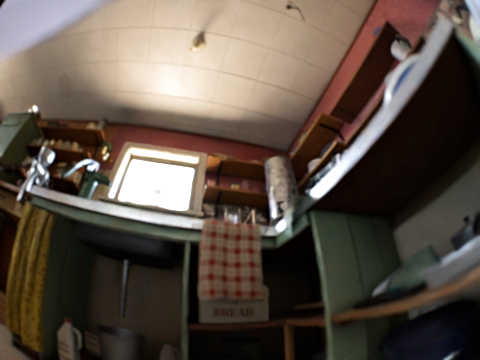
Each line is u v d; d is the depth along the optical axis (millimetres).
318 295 1257
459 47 126
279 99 1660
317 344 1016
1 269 406
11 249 578
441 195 525
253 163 1639
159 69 1323
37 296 305
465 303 173
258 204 1599
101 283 903
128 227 694
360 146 445
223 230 739
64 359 256
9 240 596
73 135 1297
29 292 283
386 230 758
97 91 1343
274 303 1214
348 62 1212
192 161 1796
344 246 627
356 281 552
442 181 525
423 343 178
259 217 1597
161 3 847
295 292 1304
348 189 581
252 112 1778
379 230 740
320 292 1246
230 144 2011
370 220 756
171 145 1764
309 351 1017
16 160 793
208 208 1502
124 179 1512
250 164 1645
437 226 523
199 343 908
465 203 386
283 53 1286
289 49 1253
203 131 1939
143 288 1008
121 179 1479
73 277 658
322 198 618
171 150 1711
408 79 273
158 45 1141
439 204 531
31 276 324
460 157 423
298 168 1709
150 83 1417
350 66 1193
